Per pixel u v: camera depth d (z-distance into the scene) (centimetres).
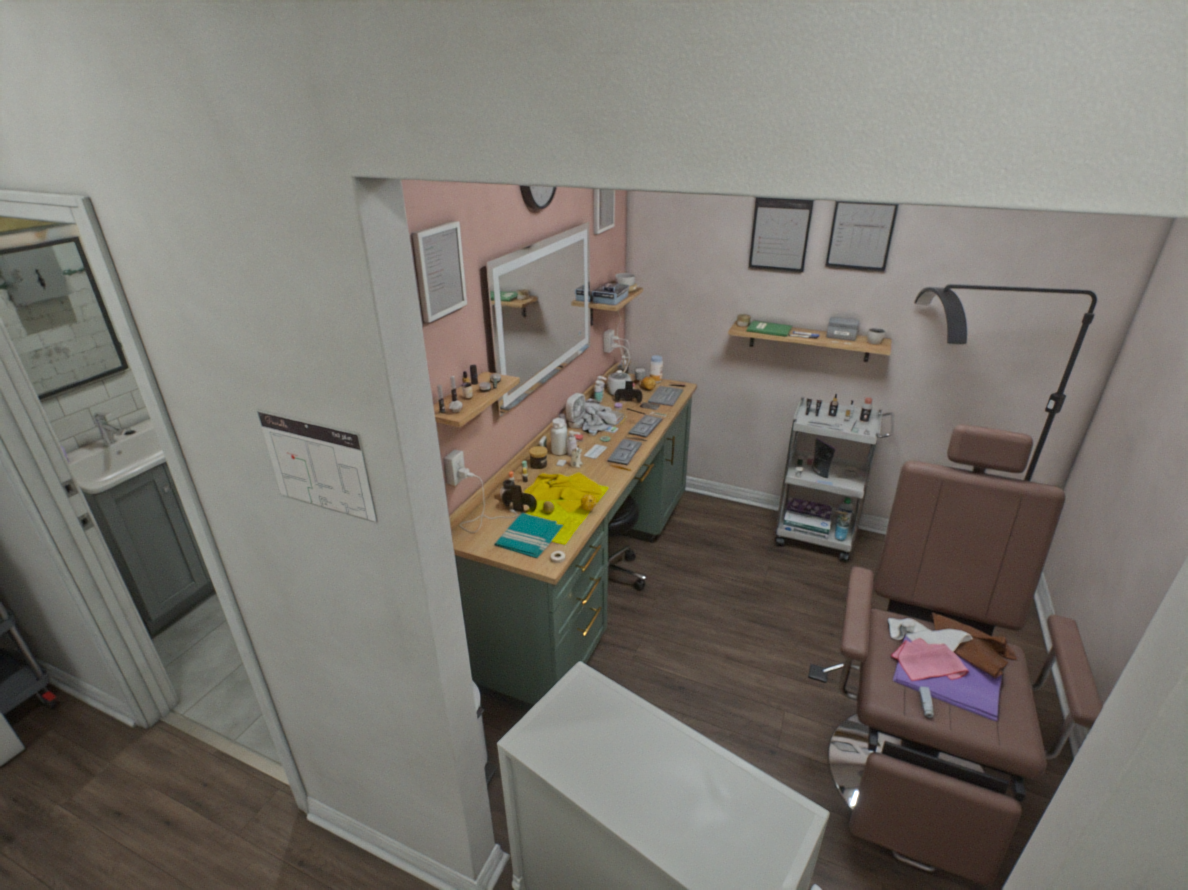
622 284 333.3
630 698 179.4
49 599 241.5
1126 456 259.5
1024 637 299.4
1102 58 60.7
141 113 113.4
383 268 111.4
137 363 145.4
